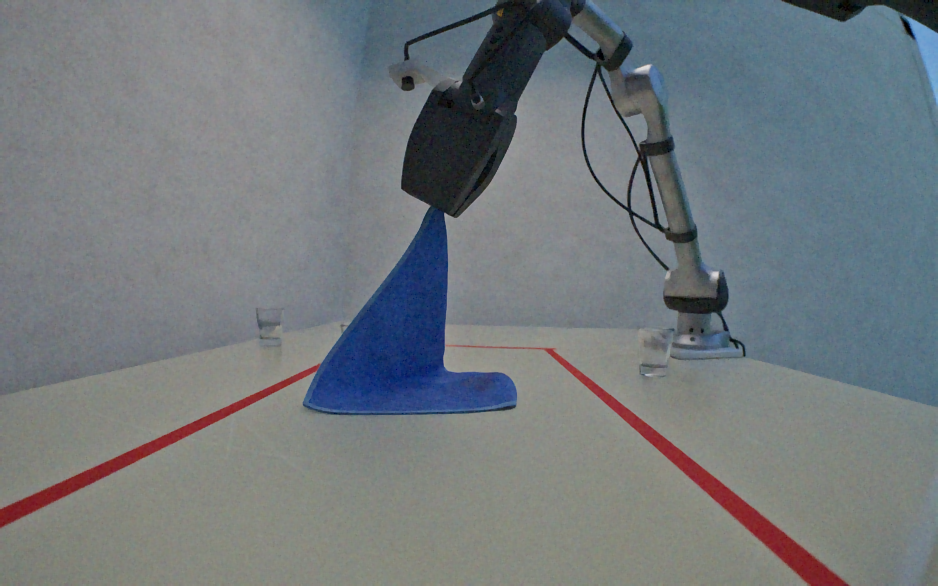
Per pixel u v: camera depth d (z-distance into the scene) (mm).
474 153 334
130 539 93
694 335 576
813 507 116
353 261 1549
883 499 95
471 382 363
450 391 362
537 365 515
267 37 791
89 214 378
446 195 348
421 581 110
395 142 1539
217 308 725
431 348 389
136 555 87
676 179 515
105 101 369
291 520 138
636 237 1485
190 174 607
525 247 1511
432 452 226
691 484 168
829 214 1416
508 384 349
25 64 209
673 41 1467
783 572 85
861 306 1399
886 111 1361
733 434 227
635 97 472
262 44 776
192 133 594
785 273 1438
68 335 345
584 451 226
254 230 865
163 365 363
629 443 234
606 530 139
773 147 1438
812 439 189
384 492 173
